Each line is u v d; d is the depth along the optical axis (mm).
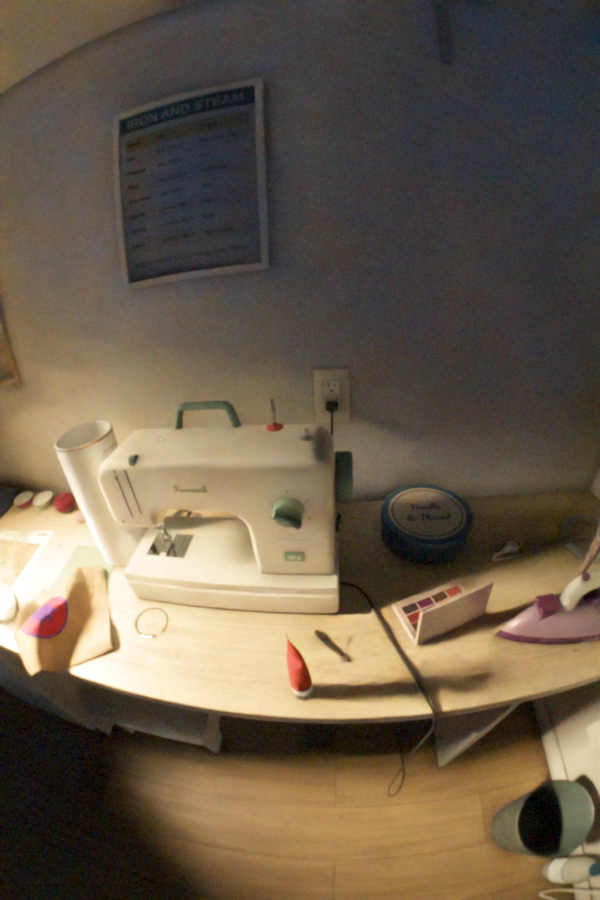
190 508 477
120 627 509
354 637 515
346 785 766
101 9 193
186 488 456
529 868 411
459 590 571
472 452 756
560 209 478
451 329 622
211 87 373
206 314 617
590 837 380
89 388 693
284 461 437
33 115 346
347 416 715
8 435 761
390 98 402
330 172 484
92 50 288
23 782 553
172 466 441
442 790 717
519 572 599
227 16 294
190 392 699
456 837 568
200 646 495
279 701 419
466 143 437
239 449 461
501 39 297
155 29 289
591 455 751
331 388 684
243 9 286
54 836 428
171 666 457
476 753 809
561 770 633
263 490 453
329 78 384
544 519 722
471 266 558
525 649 456
